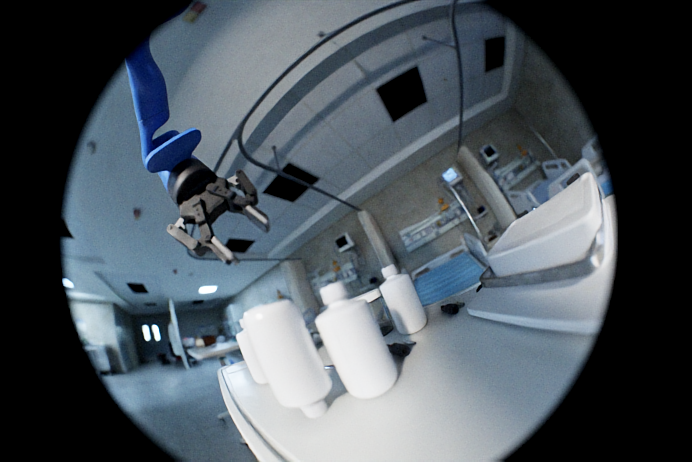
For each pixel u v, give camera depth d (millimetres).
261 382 195
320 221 3017
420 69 949
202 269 2694
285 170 1786
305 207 2682
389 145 2006
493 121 1584
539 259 80
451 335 159
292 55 602
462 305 226
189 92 480
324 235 3399
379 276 2692
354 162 2120
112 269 953
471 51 598
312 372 113
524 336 62
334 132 1547
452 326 180
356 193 2604
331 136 1586
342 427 75
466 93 1241
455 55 716
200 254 147
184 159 149
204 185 170
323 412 101
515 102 1091
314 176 2089
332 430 73
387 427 62
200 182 165
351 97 1195
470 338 125
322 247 3401
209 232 147
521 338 64
